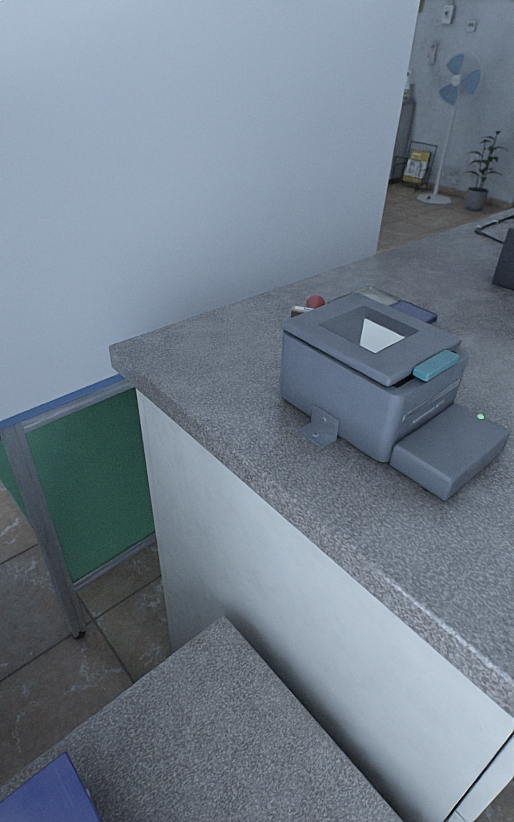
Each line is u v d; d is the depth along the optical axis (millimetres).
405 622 439
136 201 849
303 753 608
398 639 491
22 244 754
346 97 1070
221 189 957
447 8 4451
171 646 1200
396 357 519
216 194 954
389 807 570
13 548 1534
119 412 1714
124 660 1280
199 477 704
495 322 831
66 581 1181
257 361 705
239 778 585
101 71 720
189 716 635
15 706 1186
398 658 503
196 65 812
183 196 907
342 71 1029
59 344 872
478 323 826
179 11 755
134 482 1458
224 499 670
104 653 1292
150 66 763
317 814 562
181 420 630
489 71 4436
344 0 952
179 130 843
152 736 616
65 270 818
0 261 743
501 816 1058
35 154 710
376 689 558
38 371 867
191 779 583
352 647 563
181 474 750
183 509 798
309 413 597
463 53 4536
